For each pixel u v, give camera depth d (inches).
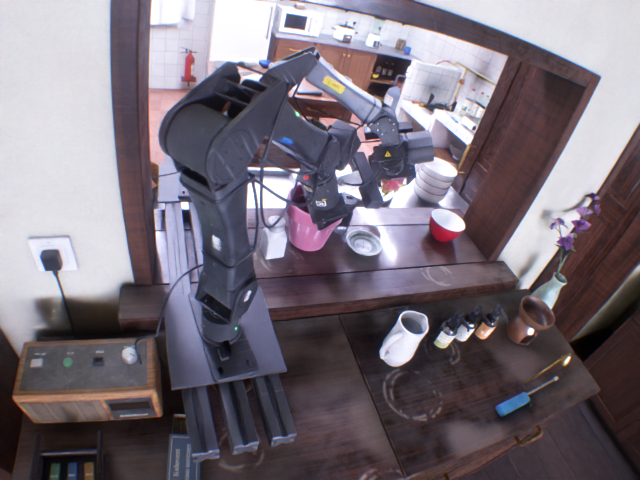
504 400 34.02
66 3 14.54
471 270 39.29
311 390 31.25
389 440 29.08
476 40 22.35
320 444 27.68
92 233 24.30
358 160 28.39
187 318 25.04
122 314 25.92
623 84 29.02
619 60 26.86
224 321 22.58
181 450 24.14
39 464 20.28
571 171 35.63
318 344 35.11
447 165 58.43
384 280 35.12
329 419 29.51
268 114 14.58
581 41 24.57
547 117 32.27
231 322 21.91
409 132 36.05
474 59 135.57
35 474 18.89
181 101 13.87
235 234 17.63
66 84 17.27
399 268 37.00
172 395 27.96
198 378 21.89
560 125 30.97
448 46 149.14
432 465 27.80
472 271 39.19
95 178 21.70
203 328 23.48
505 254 42.45
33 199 20.95
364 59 162.06
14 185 19.80
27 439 21.62
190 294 26.19
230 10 126.50
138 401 23.42
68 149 19.78
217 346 23.52
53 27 15.04
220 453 25.40
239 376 22.47
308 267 34.26
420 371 35.04
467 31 21.74
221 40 133.57
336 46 154.25
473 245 43.11
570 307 79.24
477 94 136.57
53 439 22.32
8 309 26.05
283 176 55.50
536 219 39.56
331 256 36.10
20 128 17.74
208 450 18.92
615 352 67.89
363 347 35.93
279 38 145.06
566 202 39.28
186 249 32.55
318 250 36.36
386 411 31.07
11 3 13.62
